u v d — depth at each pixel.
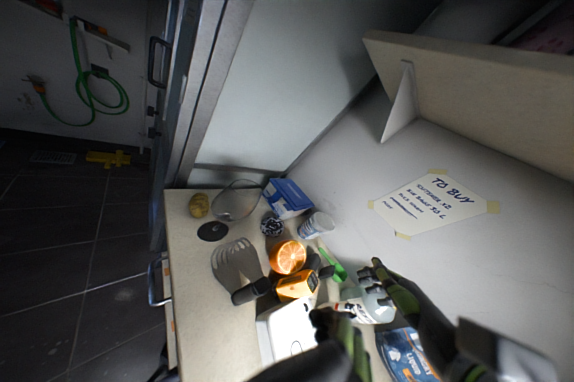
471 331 0.084
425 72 0.217
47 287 0.591
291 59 0.301
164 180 0.432
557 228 0.257
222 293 0.285
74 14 0.675
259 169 0.574
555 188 0.259
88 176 0.970
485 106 0.206
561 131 0.169
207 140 0.377
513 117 0.194
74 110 0.933
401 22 0.330
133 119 1.099
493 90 0.174
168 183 0.443
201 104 0.299
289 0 0.230
